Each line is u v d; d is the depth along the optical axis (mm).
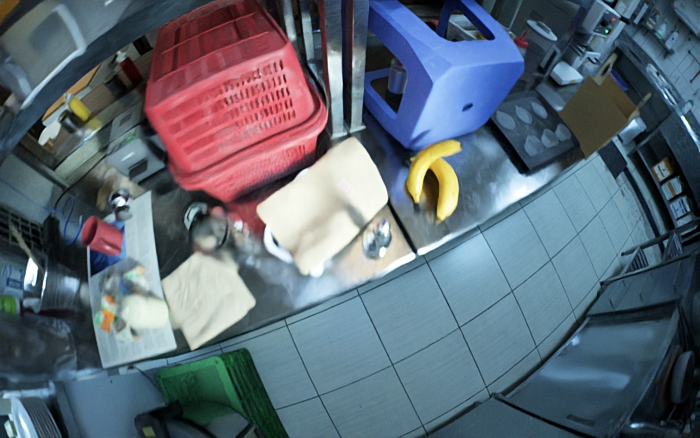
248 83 322
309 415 1005
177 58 316
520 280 1246
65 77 167
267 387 1055
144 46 1764
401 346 1140
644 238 1314
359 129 616
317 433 967
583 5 367
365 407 1024
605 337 743
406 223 527
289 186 475
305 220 469
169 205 542
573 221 1380
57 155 550
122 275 447
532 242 1329
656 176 1348
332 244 437
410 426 977
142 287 461
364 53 414
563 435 408
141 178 559
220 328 439
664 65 911
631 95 1572
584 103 541
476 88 416
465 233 1354
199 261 487
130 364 395
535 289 1222
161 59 326
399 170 574
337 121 567
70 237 504
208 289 467
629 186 1518
